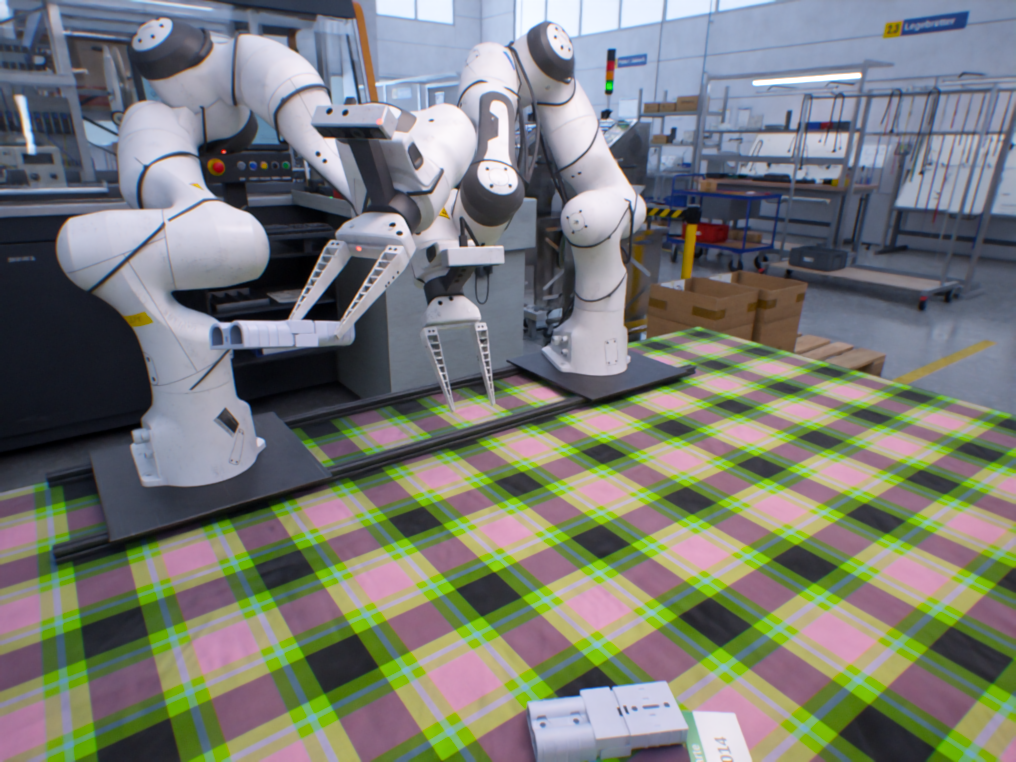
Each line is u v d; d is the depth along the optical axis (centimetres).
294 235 233.7
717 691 62.7
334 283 256.2
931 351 420.8
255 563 80.7
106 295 83.4
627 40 1120.2
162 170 88.9
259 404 326.0
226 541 85.0
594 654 67.0
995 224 750.2
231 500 89.6
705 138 1033.0
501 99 106.2
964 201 508.6
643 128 390.8
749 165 927.0
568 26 1231.9
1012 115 511.1
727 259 742.9
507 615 72.3
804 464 107.0
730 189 722.8
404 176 74.6
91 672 64.3
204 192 89.3
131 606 73.2
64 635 69.0
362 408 125.0
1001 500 97.0
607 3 1145.6
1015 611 74.1
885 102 816.3
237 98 99.0
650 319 352.9
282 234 242.2
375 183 71.8
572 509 93.1
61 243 80.0
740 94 971.0
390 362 279.5
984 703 62.0
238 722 58.9
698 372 149.0
